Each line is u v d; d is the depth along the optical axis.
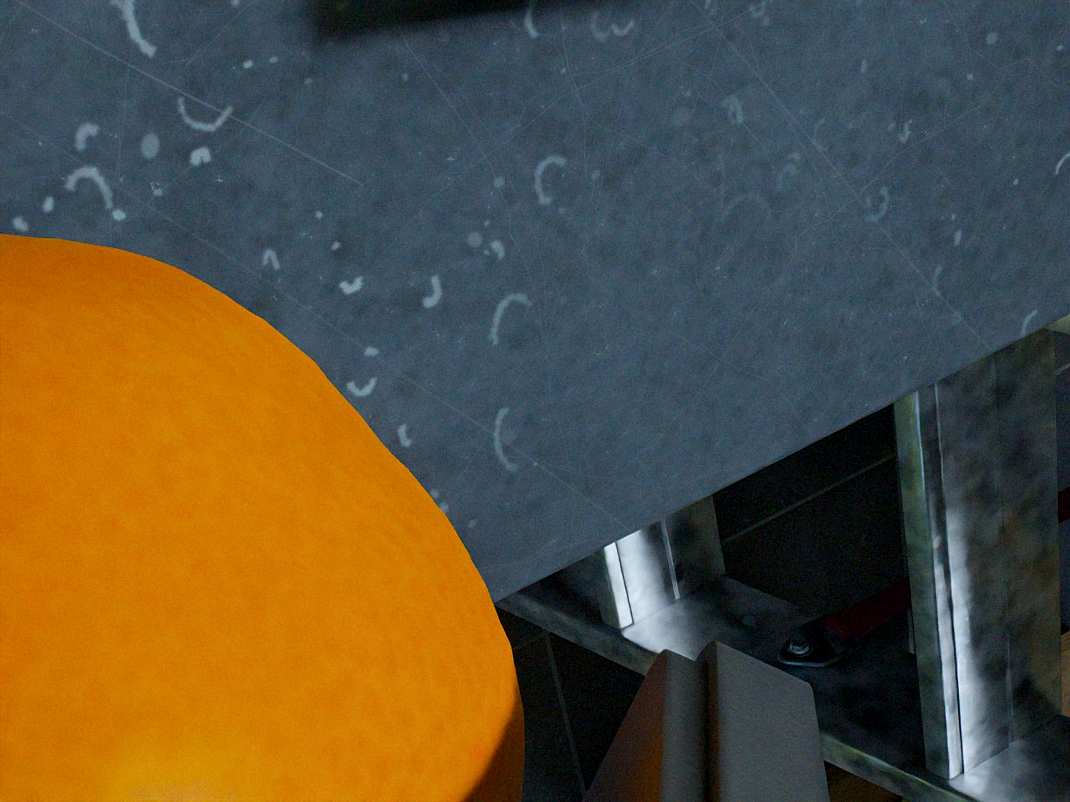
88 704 0.064
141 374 0.073
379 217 0.240
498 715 0.080
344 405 0.086
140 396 0.072
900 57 0.272
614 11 0.243
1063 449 1.834
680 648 1.188
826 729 1.106
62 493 0.067
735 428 0.291
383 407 0.255
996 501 0.952
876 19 0.266
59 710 0.063
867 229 0.285
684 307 0.274
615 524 0.288
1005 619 1.008
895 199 0.285
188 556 0.068
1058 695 1.067
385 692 0.072
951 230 0.294
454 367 0.258
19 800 0.062
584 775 1.706
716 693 0.078
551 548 0.284
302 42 0.223
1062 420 1.811
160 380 0.073
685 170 0.262
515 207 0.250
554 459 0.275
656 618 1.216
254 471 0.073
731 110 0.261
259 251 0.234
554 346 0.265
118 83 0.214
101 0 0.208
